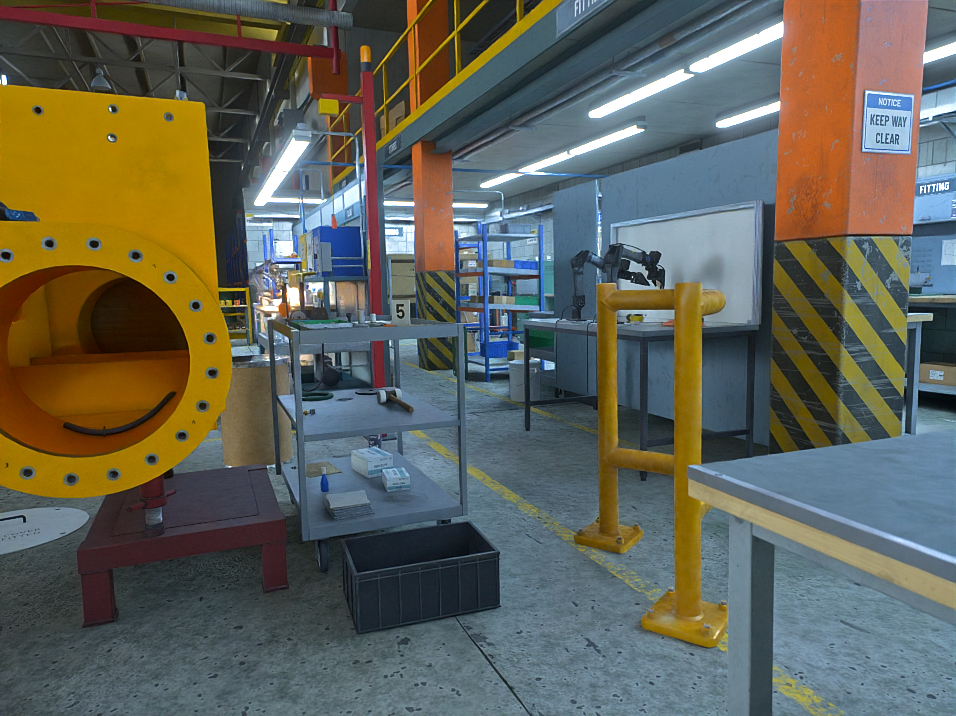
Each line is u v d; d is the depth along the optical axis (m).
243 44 10.445
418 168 8.422
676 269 4.542
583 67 5.152
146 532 2.300
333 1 10.868
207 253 2.092
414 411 2.883
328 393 3.318
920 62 2.979
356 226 5.522
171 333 3.525
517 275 8.126
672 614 2.161
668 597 2.274
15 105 1.881
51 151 1.920
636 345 5.149
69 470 1.684
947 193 5.786
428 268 8.460
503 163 9.955
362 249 5.313
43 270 1.665
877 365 3.068
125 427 1.947
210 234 2.090
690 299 2.012
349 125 13.774
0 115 1.871
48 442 1.759
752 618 0.865
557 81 5.490
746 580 0.864
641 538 2.852
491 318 14.870
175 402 1.917
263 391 4.061
